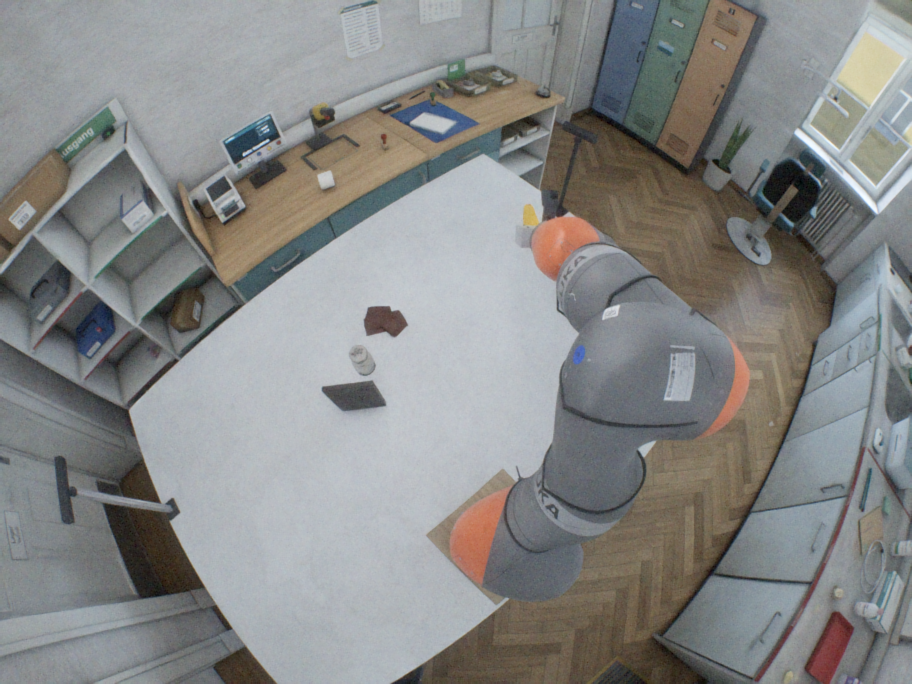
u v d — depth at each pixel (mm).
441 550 868
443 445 1012
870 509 732
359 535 888
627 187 2739
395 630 762
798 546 917
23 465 813
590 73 2789
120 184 999
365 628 759
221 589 764
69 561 787
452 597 814
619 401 294
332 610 778
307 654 700
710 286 2304
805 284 2377
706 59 1906
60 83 526
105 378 1322
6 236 521
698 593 1294
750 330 2143
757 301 2262
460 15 1587
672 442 1811
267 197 1391
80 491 494
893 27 702
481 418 1049
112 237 1010
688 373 275
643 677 1175
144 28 647
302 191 1397
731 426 1834
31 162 596
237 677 1113
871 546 647
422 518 917
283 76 1283
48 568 647
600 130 3142
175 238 1419
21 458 820
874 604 486
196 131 1166
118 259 1201
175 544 1453
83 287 898
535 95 1790
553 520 409
